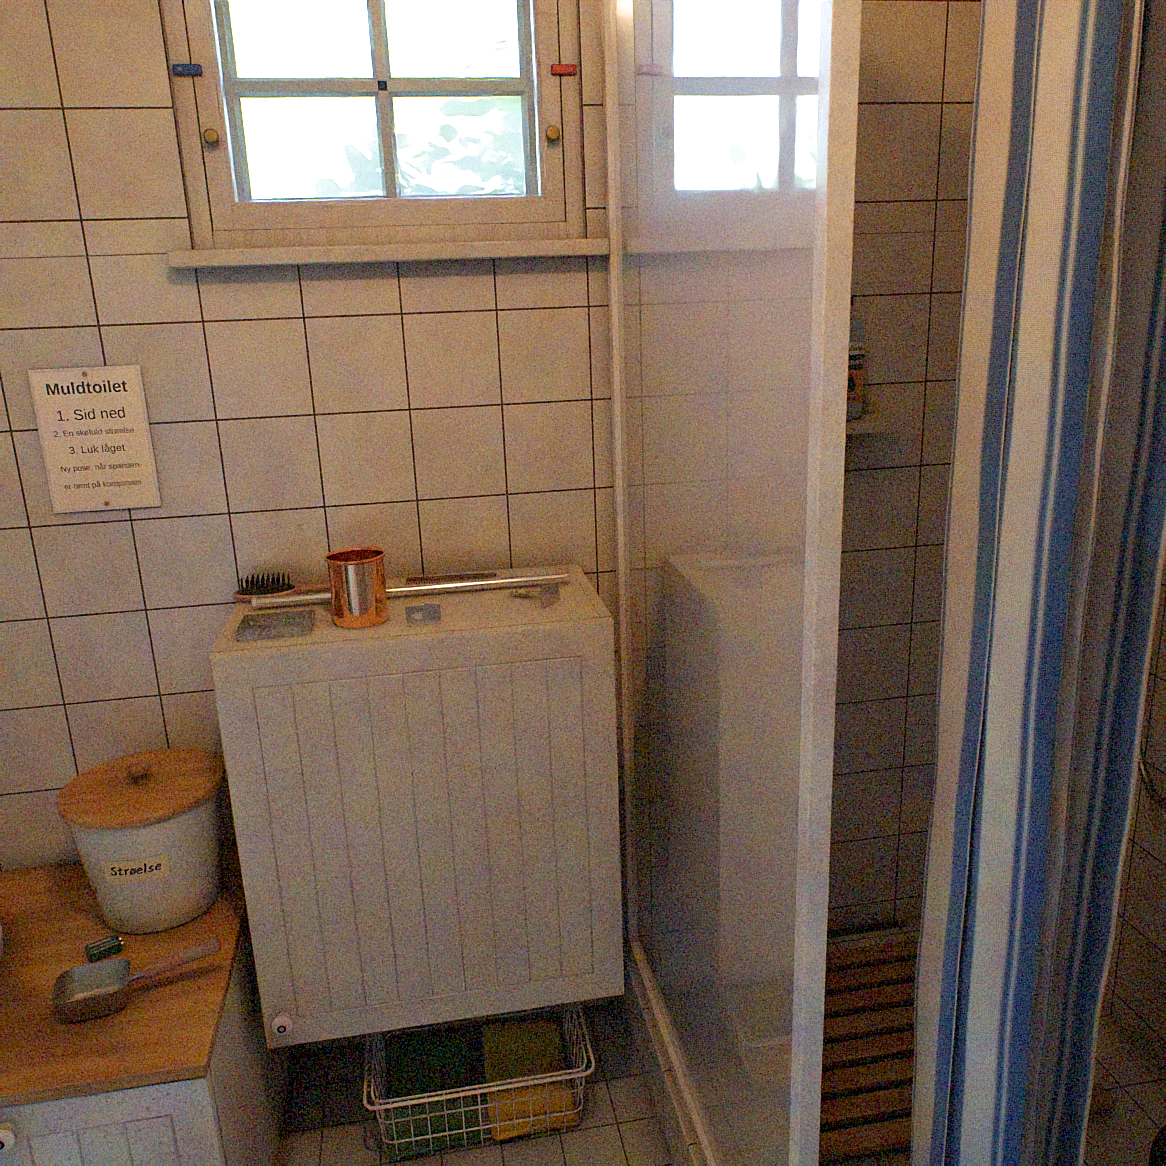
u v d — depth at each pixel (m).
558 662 1.437
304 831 1.438
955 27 1.608
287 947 1.484
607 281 1.618
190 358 1.538
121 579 1.609
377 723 1.413
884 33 1.591
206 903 1.562
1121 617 0.932
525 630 1.415
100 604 1.613
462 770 1.456
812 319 0.825
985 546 0.908
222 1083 1.334
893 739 1.949
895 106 1.625
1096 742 0.974
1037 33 0.790
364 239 1.548
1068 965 1.047
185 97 1.453
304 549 1.648
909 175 1.659
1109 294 0.808
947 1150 1.090
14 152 1.424
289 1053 1.868
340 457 1.618
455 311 1.589
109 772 1.574
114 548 1.594
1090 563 0.868
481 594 1.578
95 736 1.670
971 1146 1.060
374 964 1.516
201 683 1.677
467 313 1.593
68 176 1.444
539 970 1.571
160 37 1.418
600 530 1.729
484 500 1.679
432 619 1.441
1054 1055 1.086
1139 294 0.861
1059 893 0.964
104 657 1.637
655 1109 1.733
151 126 1.445
